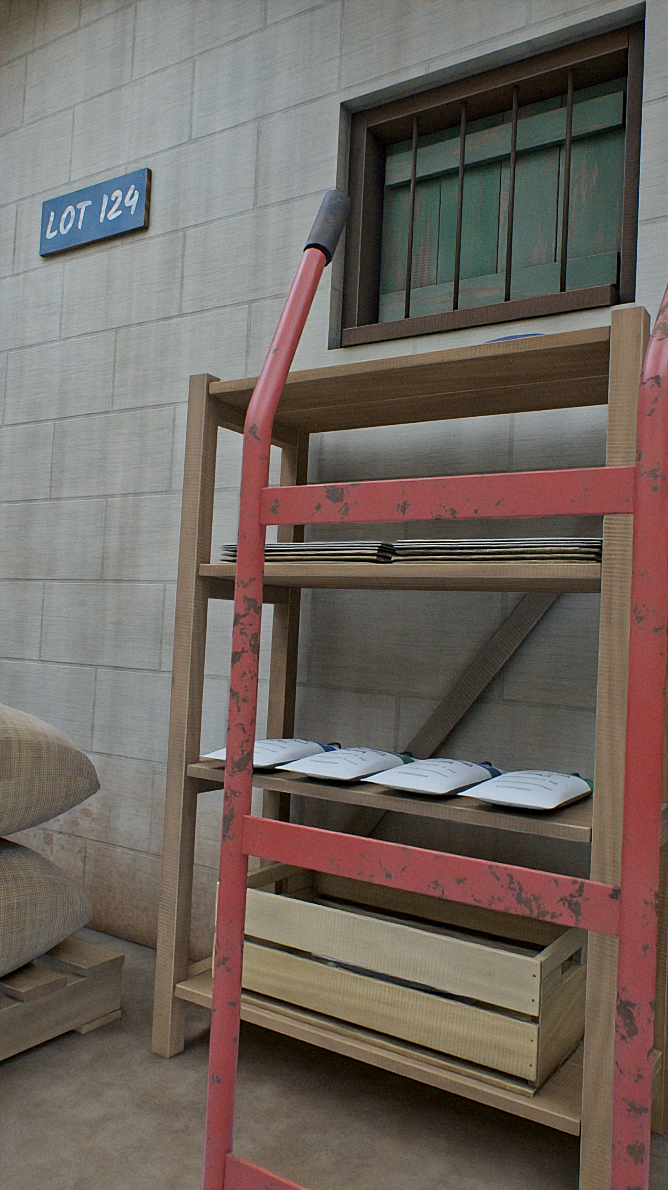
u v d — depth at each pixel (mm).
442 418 1821
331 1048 1484
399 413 1797
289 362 869
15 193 2715
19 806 1634
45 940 1697
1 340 2708
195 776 1677
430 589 1781
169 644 2264
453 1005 1389
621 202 1845
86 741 2404
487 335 1842
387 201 2154
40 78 2684
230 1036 803
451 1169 1361
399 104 2051
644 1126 609
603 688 1274
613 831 1254
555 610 1729
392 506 749
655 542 625
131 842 2293
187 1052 1694
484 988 1364
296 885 1849
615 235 1847
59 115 2626
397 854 726
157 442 2330
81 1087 1547
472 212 2028
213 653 2184
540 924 1635
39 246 2638
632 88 1761
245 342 2190
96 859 2356
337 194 979
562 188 1916
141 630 2319
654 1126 1496
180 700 1703
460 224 1967
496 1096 1327
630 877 619
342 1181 1317
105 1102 1503
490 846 1771
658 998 1505
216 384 1710
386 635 1927
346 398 1702
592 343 1326
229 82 2271
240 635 818
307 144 2125
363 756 1595
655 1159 1415
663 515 627
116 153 2483
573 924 646
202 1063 1654
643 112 1696
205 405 1720
